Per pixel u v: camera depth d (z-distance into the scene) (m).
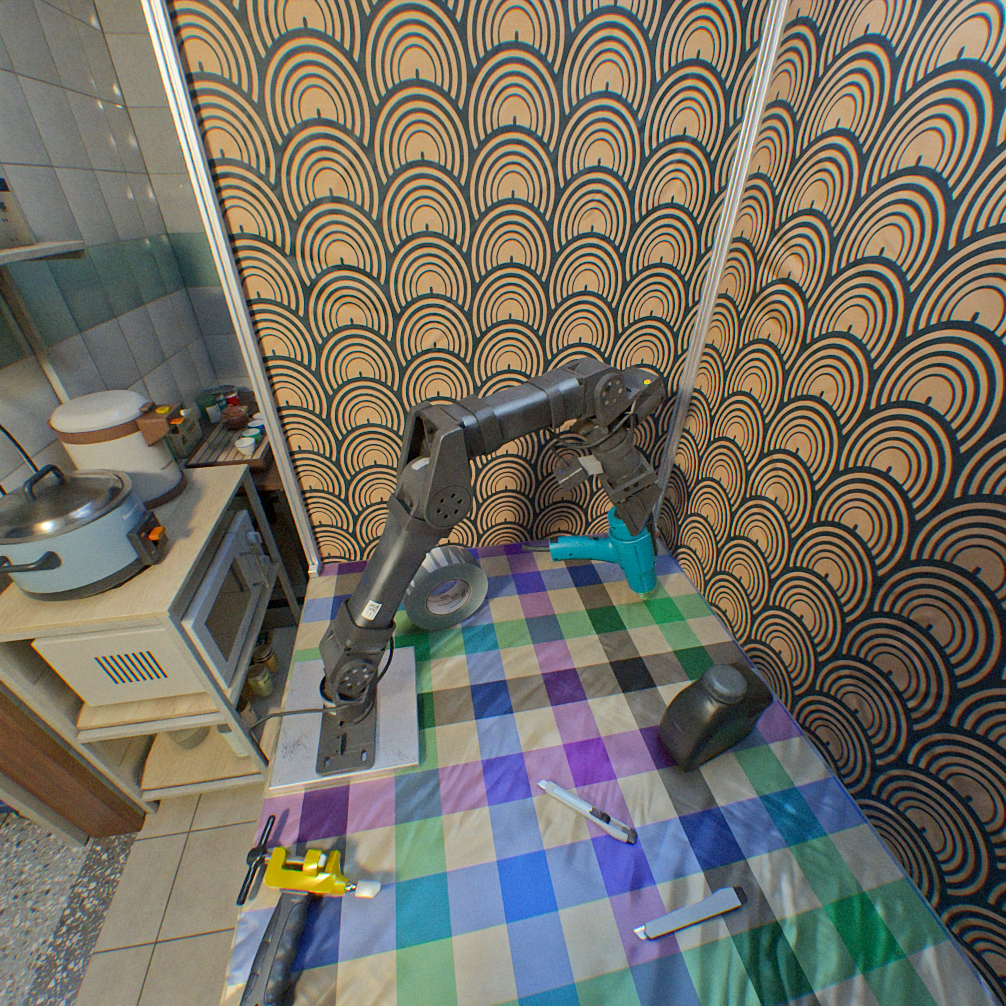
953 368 0.414
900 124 0.431
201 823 1.261
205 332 1.941
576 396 0.538
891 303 0.464
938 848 0.461
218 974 1.001
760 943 0.449
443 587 0.874
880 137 0.452
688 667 0.731
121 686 1.038
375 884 0.466
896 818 0.508
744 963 0.436
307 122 0.530
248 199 0.561
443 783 0.579
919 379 0.445
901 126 0.430
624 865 0.507
